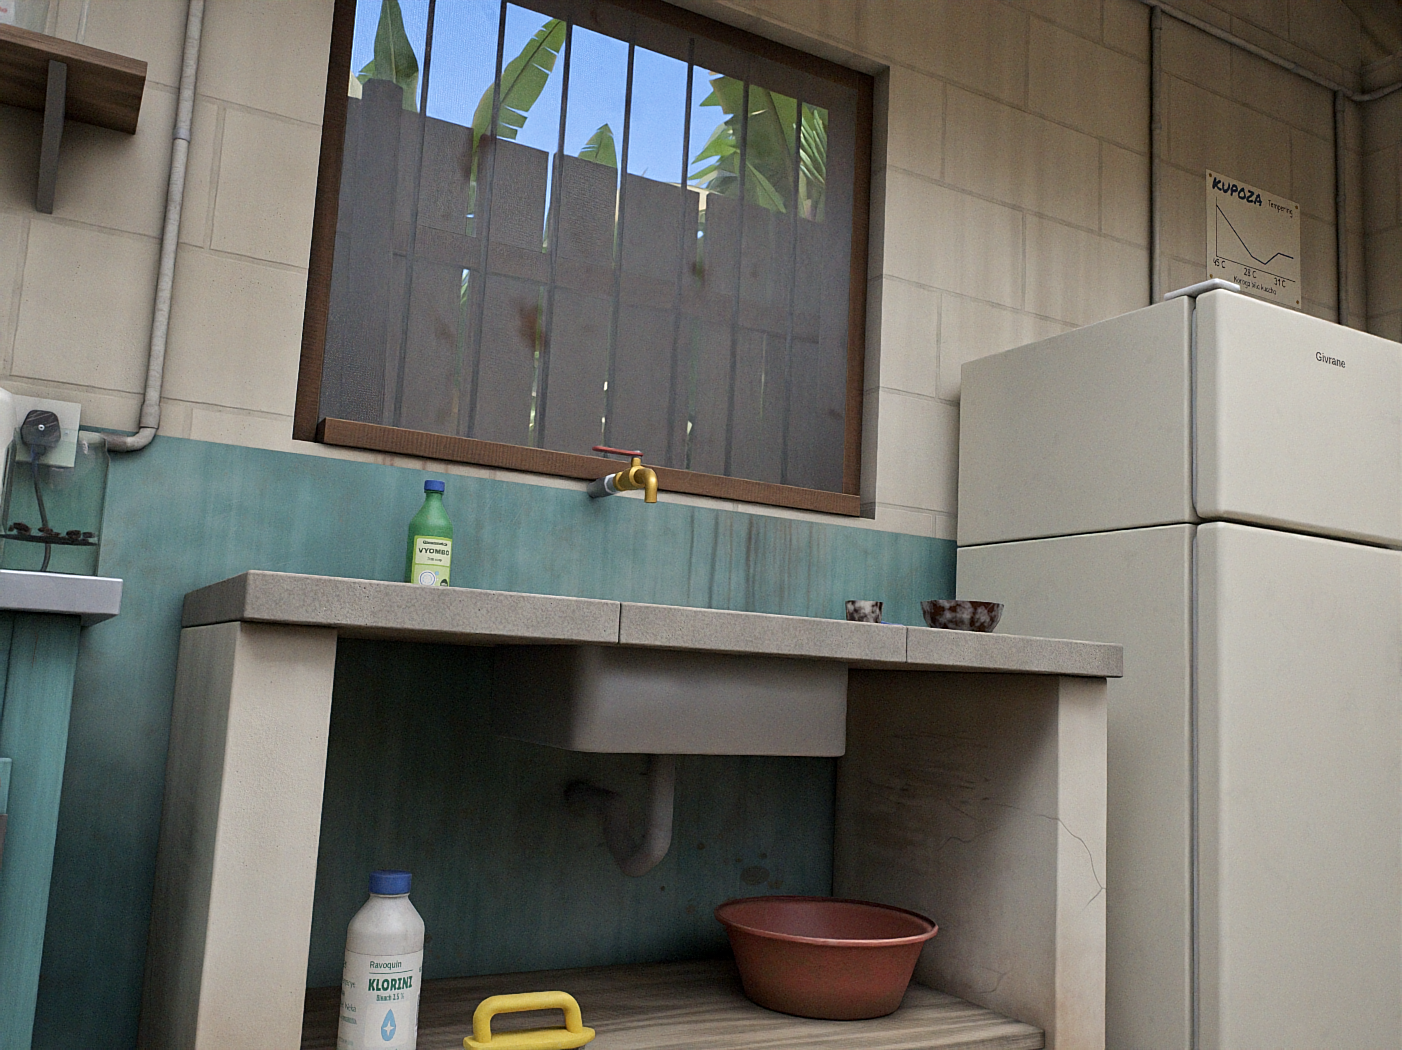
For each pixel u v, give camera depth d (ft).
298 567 5.761
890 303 7.729
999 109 8.371
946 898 6.214
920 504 7.703
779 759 7.002
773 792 6.962
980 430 7.516
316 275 6.096
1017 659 5.434
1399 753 6.438
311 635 4.015
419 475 6.094
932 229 7.964
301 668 3.990
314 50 6.028
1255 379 6.117
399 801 5.899
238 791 3.860
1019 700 5.908
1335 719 6.192
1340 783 6.165
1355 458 6.480
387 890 4.503
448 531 5.741
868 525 7.482
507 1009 4.589
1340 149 10.265
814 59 7.809
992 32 8.405
